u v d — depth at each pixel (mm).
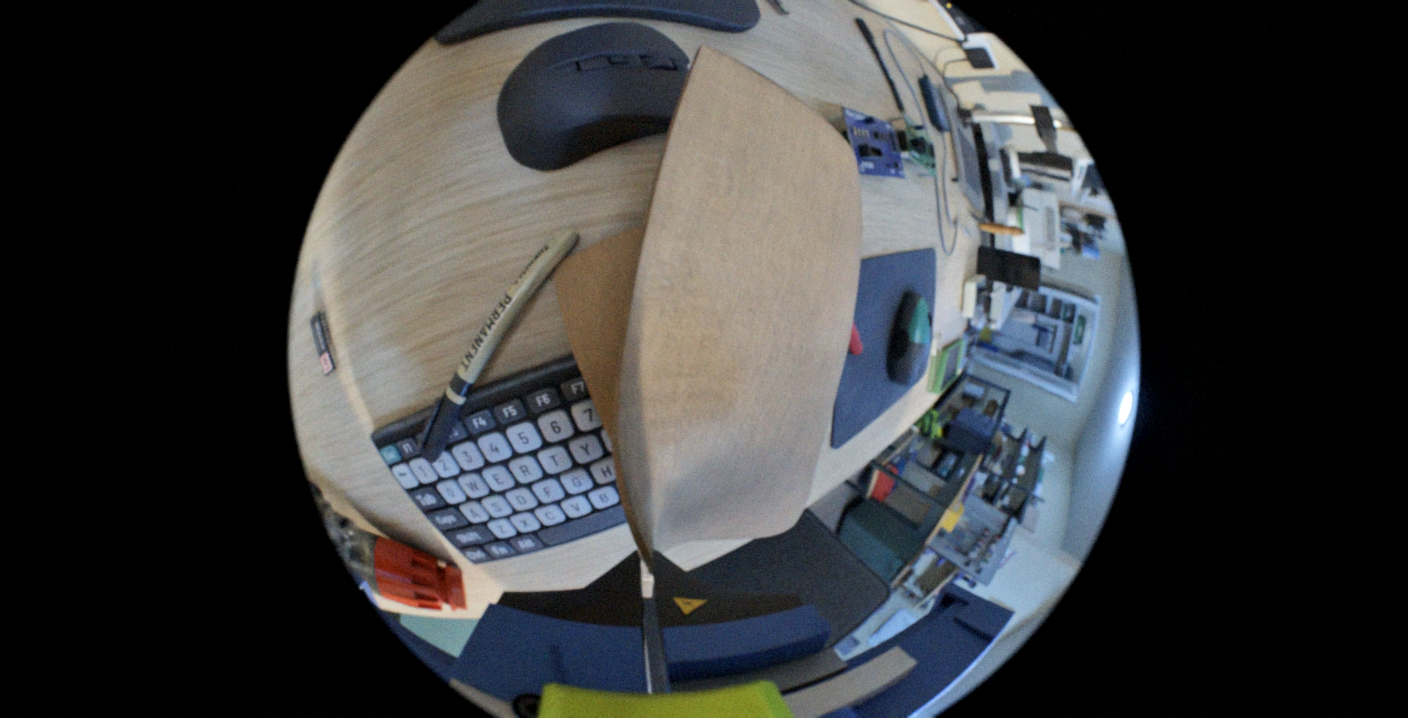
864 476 2027
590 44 59
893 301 250
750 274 80
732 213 71
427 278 86
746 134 66
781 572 348
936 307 326
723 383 88
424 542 101
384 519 80
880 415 304
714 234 70
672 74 88
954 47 138
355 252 53
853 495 2158
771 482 127
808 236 87
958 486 1146
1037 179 498
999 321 468
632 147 116
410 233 74
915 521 1755
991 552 813
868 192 200
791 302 92
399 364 86
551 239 107
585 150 99
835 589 302
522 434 119
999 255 361
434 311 93
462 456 103
